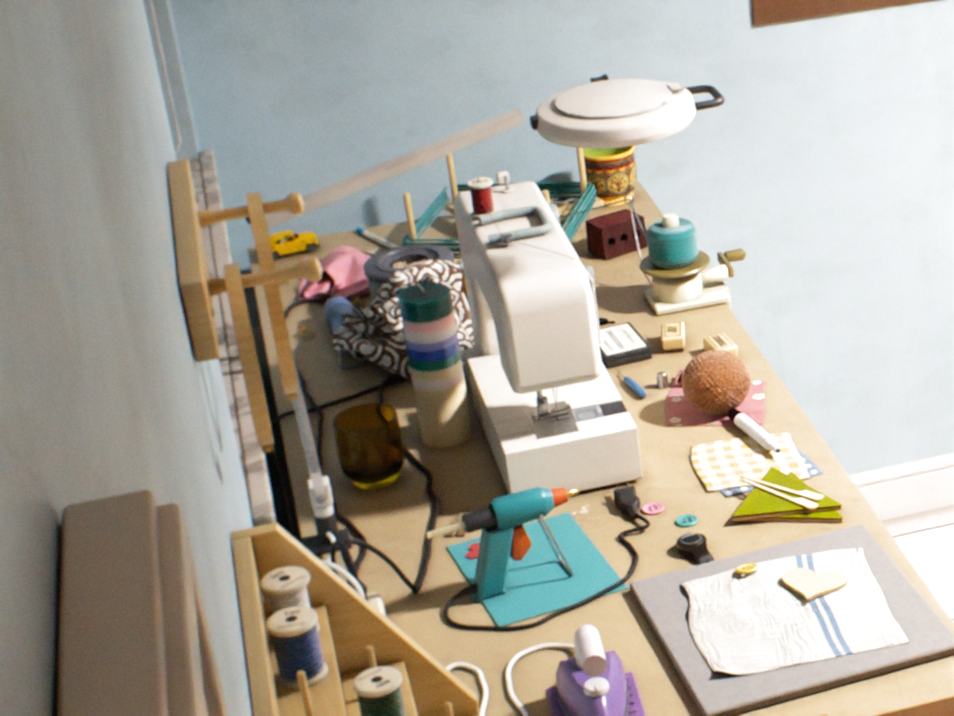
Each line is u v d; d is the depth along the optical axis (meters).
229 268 1.420
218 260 2.610
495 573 2.293
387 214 3.408
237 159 3.292
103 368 0.657
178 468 0.959
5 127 0.510
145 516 0.455
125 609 0.421
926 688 2.105
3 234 0.462
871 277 3.750
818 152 3.619
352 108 3.320
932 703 2.086
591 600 2.286
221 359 2.339
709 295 3.001
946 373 3.882
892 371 3.842
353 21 3.267
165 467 0.866
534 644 2.217
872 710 2.076
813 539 2.361
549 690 2.133
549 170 3.470
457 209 2.655
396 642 1.461
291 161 3.321
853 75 3.583
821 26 3.529
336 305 2.958
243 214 1.542
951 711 2.098
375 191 3.386
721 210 3.601
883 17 3.560
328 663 1.361
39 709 0.376
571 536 2.417
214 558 1.130
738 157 3.573
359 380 2.834
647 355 2.841
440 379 2.601
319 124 3.313
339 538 2.435
